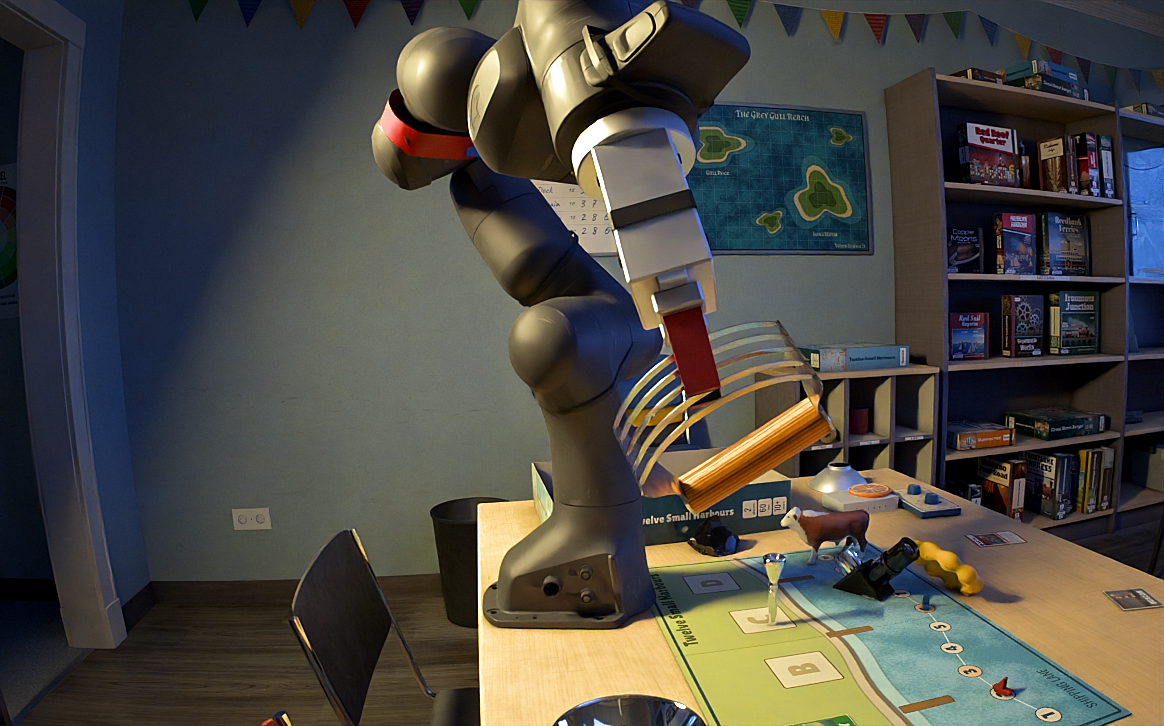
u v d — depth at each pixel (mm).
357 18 2462
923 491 1274
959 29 2896
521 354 781
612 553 843
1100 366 2966
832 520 987
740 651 748
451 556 2453
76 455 2079
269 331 2573
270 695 1958
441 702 1179
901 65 2866
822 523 984
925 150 2618
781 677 684
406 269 2634
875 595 851
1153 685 553
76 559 2104
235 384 2570
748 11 2735
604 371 806
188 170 2453
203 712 1823
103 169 2307
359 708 892
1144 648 626
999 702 582
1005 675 628
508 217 866
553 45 417
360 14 2463
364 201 2582
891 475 1470
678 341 353
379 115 2555
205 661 2140
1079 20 3006
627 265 356
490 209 873
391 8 2514
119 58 2347
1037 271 3066
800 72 2796
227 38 2419
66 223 2034
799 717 607
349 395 2647
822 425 424
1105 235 2864
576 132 408
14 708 1671
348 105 2531
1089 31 3023
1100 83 3059
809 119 2807
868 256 2925
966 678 635
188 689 1945
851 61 2827
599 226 2718
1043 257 2912
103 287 2344
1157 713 508
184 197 2462
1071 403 3178
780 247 2841
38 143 1942
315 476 2656
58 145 1962
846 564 887
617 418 397
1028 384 3117
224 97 2446
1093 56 3039
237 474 2604
